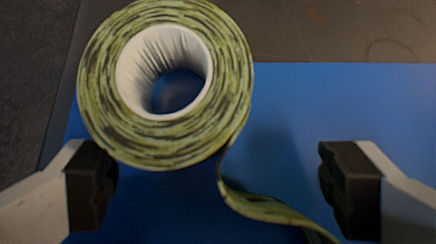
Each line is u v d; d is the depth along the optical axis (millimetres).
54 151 124
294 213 76
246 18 150
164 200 111
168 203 110
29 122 766
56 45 878
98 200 78
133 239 106
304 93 127
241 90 82
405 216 65
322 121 121
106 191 82
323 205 106
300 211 106
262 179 112
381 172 70
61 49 870
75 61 145
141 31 94
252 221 105
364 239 71
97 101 83
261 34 145
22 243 66
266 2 154
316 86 128
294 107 124
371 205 70
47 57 860
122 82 88
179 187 113
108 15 158
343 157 76
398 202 66
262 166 114
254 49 141
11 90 816
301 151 116
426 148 113
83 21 157
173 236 105
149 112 114
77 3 952
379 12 146
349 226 71
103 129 79
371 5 148
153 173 116
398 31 140
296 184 110
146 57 108
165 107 129
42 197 70
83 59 91
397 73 128
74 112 131
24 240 67
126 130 79
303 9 150
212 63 86
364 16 145
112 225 108
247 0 156
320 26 144
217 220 106
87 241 107
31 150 730
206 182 113
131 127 79
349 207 71
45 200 71
